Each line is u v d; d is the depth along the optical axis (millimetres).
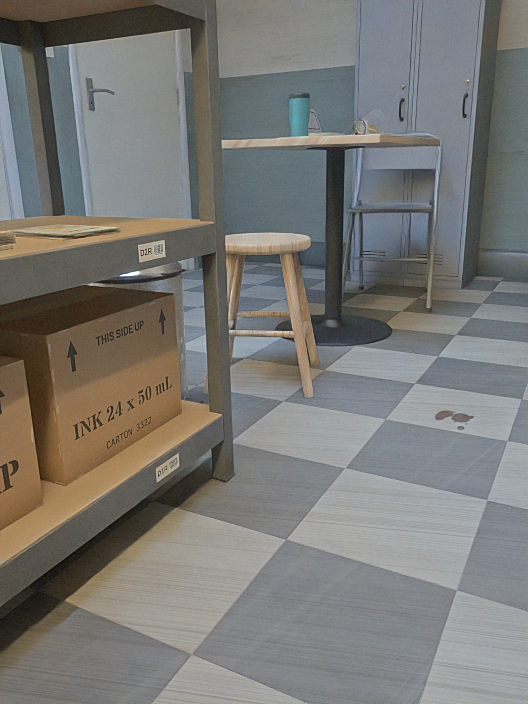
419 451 1462
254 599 980
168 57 3588
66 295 1225
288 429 1595
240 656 869
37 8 1164
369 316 2734
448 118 3040
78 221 1233
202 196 1172
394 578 1022
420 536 1134
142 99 3433
